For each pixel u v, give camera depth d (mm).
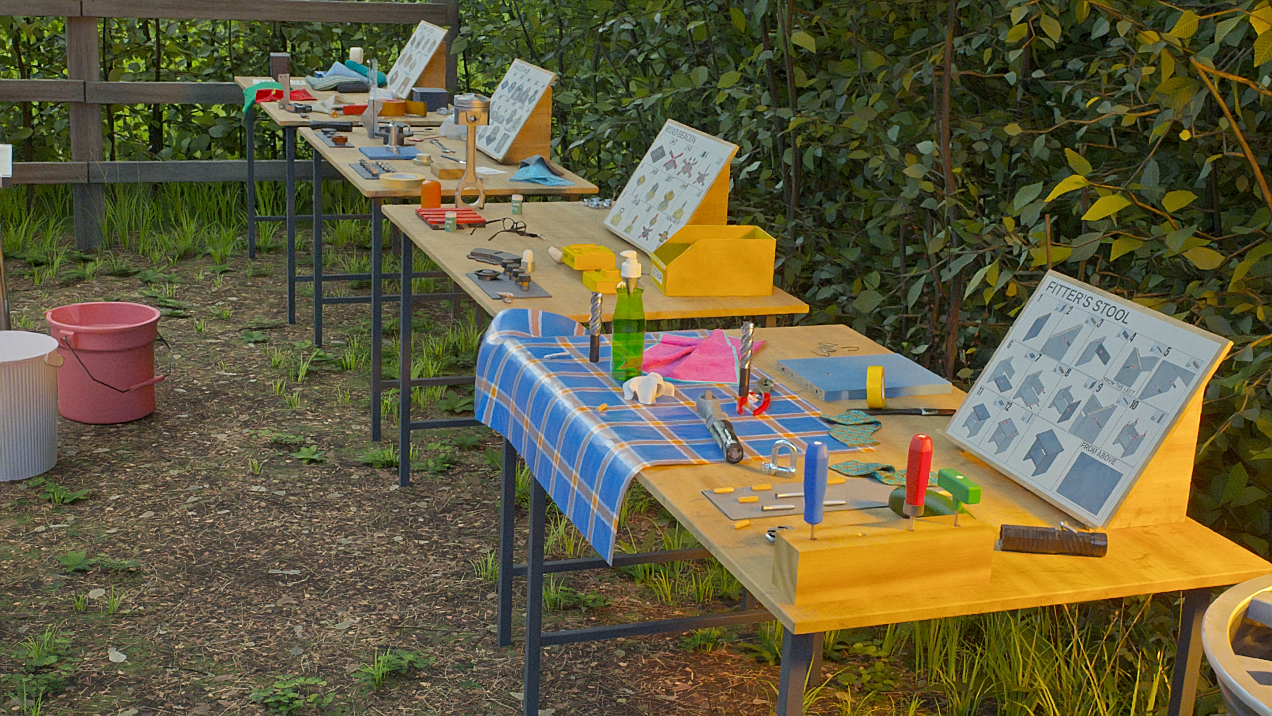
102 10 6852
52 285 6483
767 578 2116
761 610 3426
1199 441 3636
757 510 2341
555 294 3533
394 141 5180
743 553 2193
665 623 3342
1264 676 1519
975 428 2617
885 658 3567
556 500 2742
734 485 2444
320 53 7496
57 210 7707
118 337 4835
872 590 2075
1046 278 2659
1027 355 2602
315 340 5793
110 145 7165
